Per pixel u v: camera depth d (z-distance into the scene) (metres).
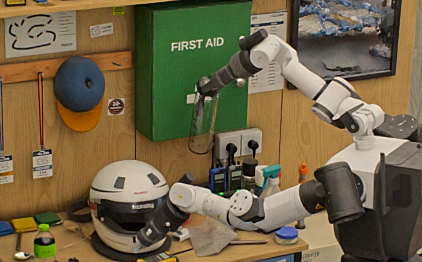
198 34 3.951
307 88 3.685
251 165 4.076
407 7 4.488
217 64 4.023
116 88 4.054
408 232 3.235
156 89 3.950
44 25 3.859
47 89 3.941
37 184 4.042
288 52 3.729
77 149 4.065
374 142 3.321
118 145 4.132
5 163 3.900
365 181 3.221
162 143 4.208
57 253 3.818
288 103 4.392
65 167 4.068
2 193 3.995
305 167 4.314
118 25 3.978
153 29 3.873
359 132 3.273
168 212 3.505
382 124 3.495
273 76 4.321
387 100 4.594
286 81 4.355
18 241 3.864
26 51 3.861
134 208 3.710
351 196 3.126
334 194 3.124
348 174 3.151
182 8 3.897
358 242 3.323
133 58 4.045
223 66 4.036
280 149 4.446
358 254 3.359
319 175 3.153
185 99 4.013
